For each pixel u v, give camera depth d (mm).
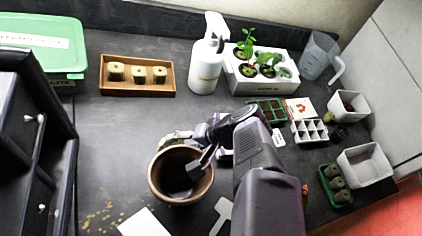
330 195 676
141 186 476
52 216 381
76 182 433
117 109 529
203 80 600
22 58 288
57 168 414
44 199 367
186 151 469
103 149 478
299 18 842
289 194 209
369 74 913
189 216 489
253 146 274
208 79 601
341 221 1719
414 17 748
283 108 726
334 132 801
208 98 654
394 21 805
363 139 873
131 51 617
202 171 385
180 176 512
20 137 305
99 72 551
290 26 843
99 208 429
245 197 194
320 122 773
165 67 634
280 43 885
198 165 379
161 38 682
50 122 389
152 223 379
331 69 1008
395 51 816
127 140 507
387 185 809
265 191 200
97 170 456
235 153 281
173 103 598
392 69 831
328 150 764
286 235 179
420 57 747
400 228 1946
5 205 297
